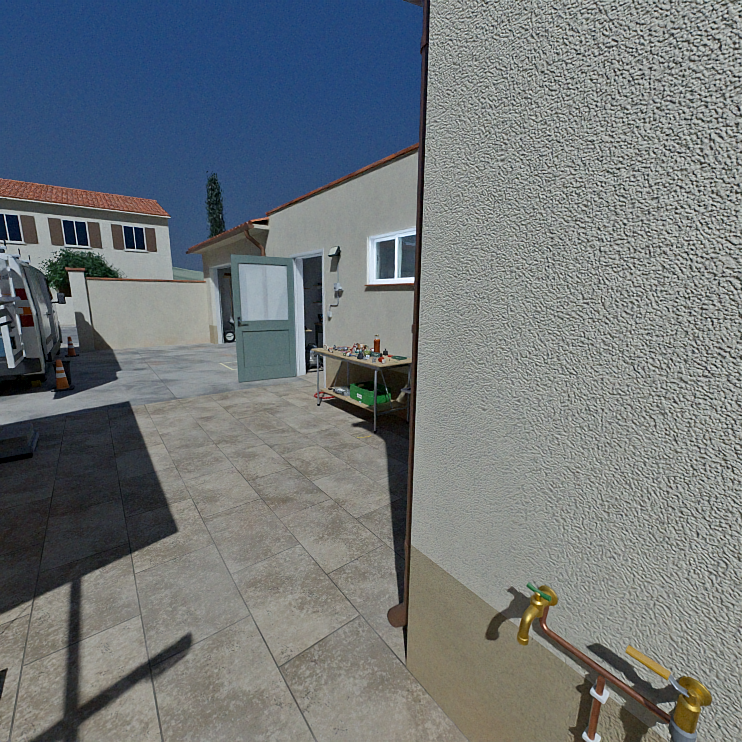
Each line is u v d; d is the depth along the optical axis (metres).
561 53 0.724
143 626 1.559
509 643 0.995
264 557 1.983
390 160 3.945
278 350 6.201
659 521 0.684
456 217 0.973
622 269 0.686
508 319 0.886
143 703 1.262
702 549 0.637
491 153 0.871
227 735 1.173
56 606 1.653
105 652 1.442
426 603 1.258
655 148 0.625
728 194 0.561
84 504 2.464
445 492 1.124
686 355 0.625
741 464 0.585
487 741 1.102
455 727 1.201
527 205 0.816
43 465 3.018
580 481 0.793
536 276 0.819
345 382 5.188
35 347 5.024
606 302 0.713
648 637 0.721
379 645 1.486
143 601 1.687
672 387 0.646
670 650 0.693
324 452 3.326
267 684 1.331
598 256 0.715
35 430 3.792
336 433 3.789
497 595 1.009
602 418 0.744
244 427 3.938
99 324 9.250
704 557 0.636
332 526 2.257
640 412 0.689
